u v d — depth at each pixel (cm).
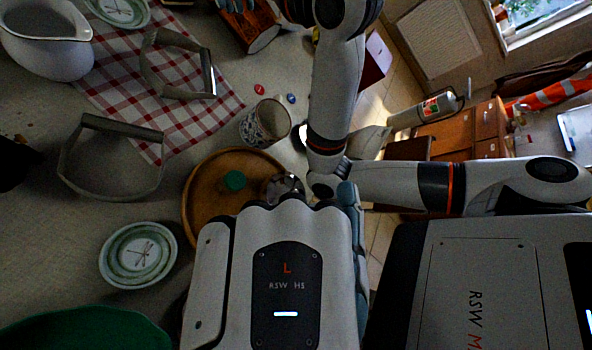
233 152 45.0
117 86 37.3
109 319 29.5
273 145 54.5
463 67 291.0
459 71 296.2
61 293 29.1
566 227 23.5
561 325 19.0
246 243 10.0
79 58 30.1
